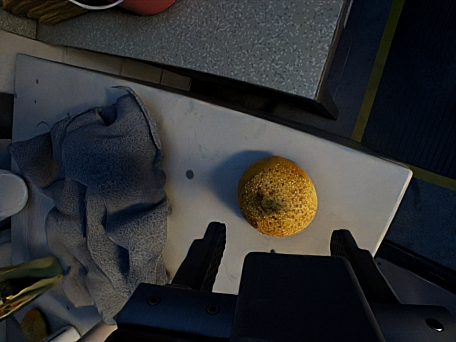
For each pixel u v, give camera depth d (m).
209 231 0.158
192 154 0.289
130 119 0.261
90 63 0.710
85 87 0.359
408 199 1.016
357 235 0.224
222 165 0.274
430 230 0.990
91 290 0.305
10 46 0.522
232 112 0.262
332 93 0.905
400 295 0.806
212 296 0.087
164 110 0.299
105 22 0.434
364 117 1.051
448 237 0.962
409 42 0.932
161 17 0.379
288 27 0.300
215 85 1.234
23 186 0.462
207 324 0.075
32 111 0.437
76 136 0.271
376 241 0.217
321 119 1.136
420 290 0.777
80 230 0.320
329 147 0.225
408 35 0.932
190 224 0.303
